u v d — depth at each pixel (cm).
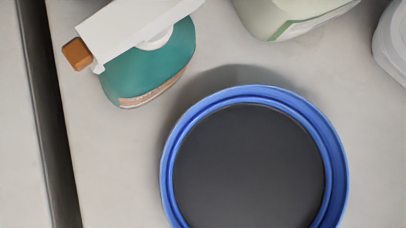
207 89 60.0
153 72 45.1
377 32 55.3
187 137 59.4
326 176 58.6
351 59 60.2
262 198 58.8
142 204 59.3
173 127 56.4
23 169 59.5
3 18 60.4
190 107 56.5
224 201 58.8
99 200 59.3
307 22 52.1
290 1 48.3
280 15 50.1
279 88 56.5
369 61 60.2
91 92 59.9
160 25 37.1
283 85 60.0
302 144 59.3
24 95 59.9
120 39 34.6
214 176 59.0
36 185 59.4
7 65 60.1
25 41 63.6
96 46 34.5
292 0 48.2
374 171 59.5
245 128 59.3
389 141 59.7
